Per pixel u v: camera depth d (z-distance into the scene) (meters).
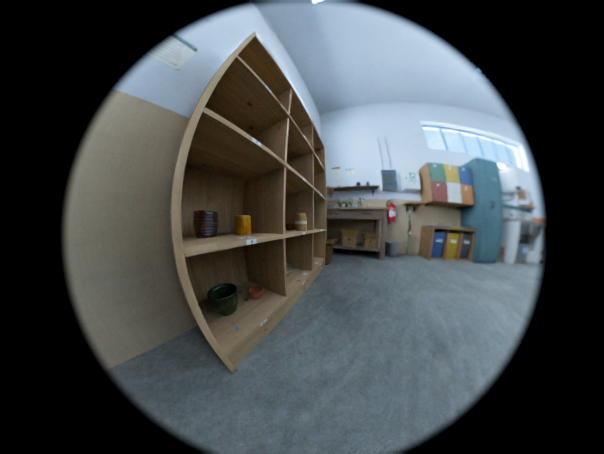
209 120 0.145
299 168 0.839
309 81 1.095
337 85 1.132
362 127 1.674
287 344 0.350
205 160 0.303
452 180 0.849
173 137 0.204
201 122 0.141
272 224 0.514
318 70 0.843
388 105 1.249
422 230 1.415
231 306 0.350
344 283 0.888
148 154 0.145
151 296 0.187
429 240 1.206
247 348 0.282
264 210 0.532
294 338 0.384
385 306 0.532
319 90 1.303
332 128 1.978
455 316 0.244
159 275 0.233
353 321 0.466
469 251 0.789
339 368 0.235
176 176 0.121
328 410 0.098
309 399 0.135
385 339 0.315
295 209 0.893
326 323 0.473
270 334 0.396
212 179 0.421
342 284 0.873
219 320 0.308
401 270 1.010
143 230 0.185
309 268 0.886
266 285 0.586
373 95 1.173
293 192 0.886
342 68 0.743
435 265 0.958
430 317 0.330
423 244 1.367
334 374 0.214
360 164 1.863
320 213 1.198
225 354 0.189
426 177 1.148
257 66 0.207
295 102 0.504
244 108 0.320
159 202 0.231
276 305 0.457
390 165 1.570
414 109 0.993
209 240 0.259
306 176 0.818
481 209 0.557
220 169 0.400
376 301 0.598
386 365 0.200
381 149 1.608
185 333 0.264
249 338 0.300
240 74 0.149
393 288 0.707
